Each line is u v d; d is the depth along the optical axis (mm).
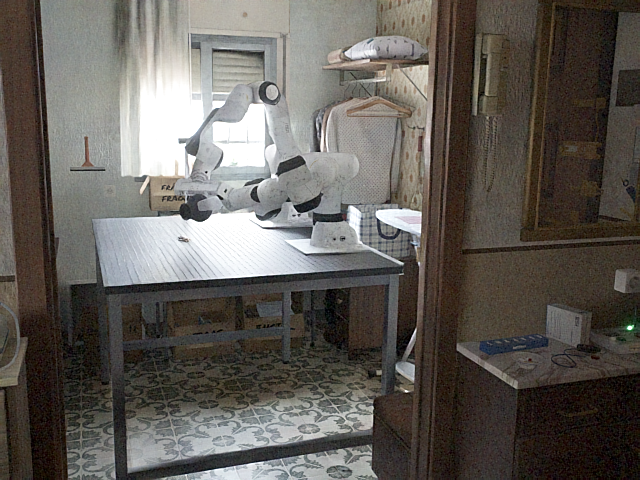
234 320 4082
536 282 2035
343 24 4466
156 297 2258
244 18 4247
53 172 4061
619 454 1844
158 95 4140
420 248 1994
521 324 2046
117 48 4048
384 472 2492
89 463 2827
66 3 3917
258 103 3247
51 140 4025
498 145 1905
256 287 2371
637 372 1818
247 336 3840
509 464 1766
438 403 1985
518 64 1878
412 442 2109
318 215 2796
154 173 4219
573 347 1950
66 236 4152
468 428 1952
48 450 1643
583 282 2092
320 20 4412
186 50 4050
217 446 2982
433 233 1918
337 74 4516
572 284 2080
